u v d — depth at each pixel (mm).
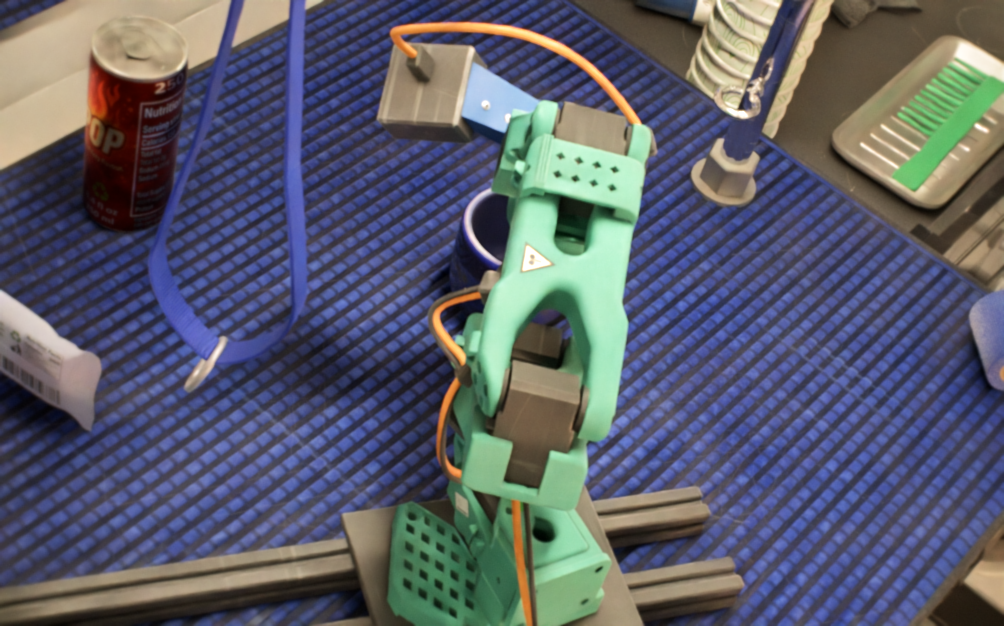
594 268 765
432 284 1076
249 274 1048
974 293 1182
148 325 1005
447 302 783
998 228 1429
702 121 1240
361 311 1047
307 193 1105
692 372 1076
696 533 987
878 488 1045
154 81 965
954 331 1154
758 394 1074
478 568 883
